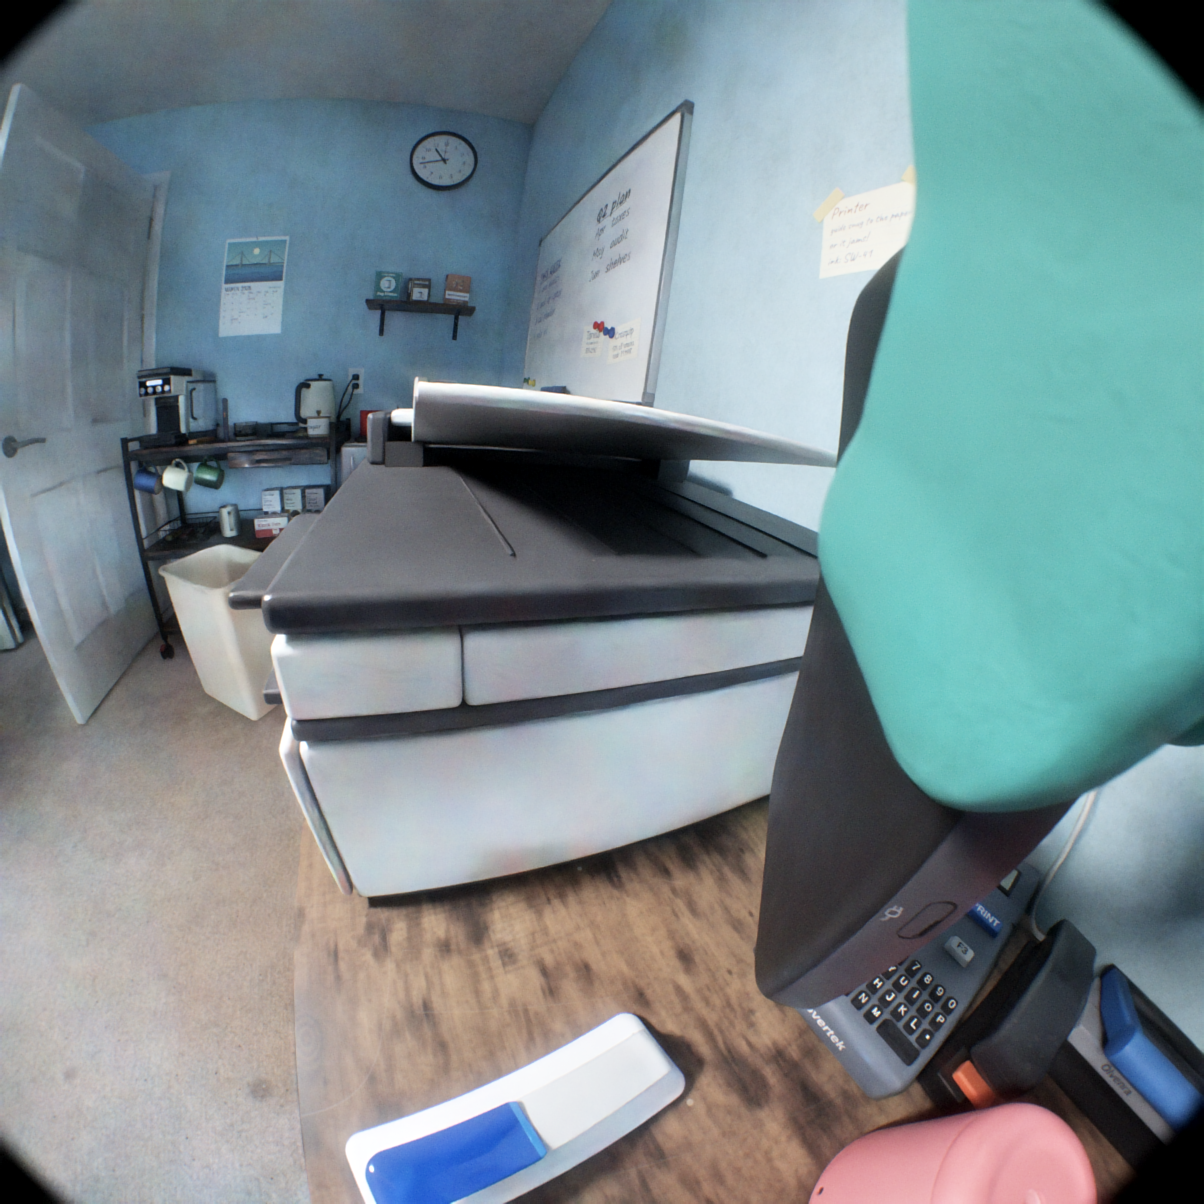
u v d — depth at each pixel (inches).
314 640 4.89
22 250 14.75
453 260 59.58
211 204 38.45
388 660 5.26
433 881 7.66
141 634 52.09
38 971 11.52
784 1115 4.14
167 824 29.81
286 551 6.01
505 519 8.41
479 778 6.76
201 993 18.09
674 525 9.84
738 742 9.24
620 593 6.16
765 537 10.24
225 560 49.60
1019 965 5.54
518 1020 5.88
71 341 27.79
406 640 5.30
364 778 5.91
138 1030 13.09
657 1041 5.68
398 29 25.01
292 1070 16.00
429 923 7.43
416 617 5.16
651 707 7.58
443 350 66.53
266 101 32.46
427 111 43.89
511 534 7.51
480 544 6.81
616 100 25.76
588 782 7.83
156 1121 8.32
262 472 63.13
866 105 8.73
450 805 6.81
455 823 7.06
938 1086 3.78
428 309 60.01
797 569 8.01
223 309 48.08
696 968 7.12
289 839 33.61
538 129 48.32
